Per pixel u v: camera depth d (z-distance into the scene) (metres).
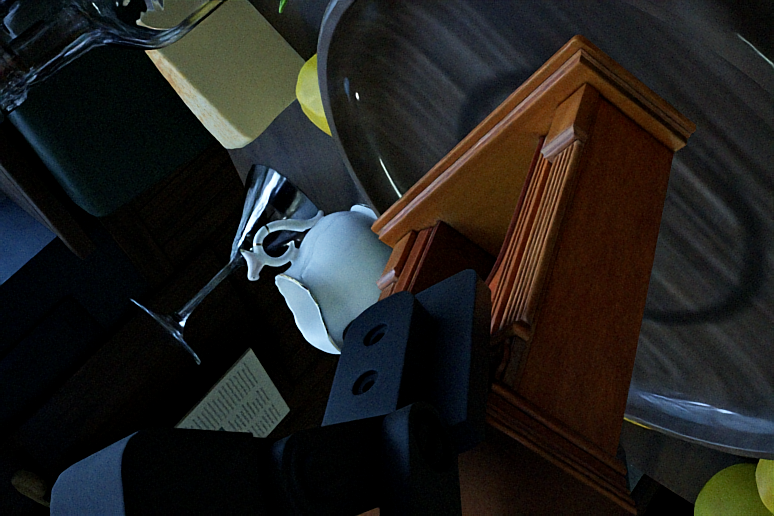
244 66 0.523
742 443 0.382
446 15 0.327
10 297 1.084
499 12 0.305
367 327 0.145
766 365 0.359
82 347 1.241
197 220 1.303
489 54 0.327
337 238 0.618
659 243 0.345
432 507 0.106
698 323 0.370
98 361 1.261
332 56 0.370
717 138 0.279
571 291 0.158
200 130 1.037
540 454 0.127
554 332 0.151
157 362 1.381
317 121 0.473
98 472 0.081
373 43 0.369
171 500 0.082
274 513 0.095
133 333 1.294
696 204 0.311
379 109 0.413
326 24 0.346
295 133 0.639
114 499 0.078
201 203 1.291
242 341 1.559
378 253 0.620
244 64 0.523
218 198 1.317
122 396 1.351
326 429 0.104
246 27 0.527
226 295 1.444
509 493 0.142
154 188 1.192
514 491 0.141
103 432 1.357
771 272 0.311
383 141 0.433
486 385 0.130
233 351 1.551
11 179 0.975
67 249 1.122
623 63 0.282
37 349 1.169
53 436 1.263
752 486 0.493
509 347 0.144
